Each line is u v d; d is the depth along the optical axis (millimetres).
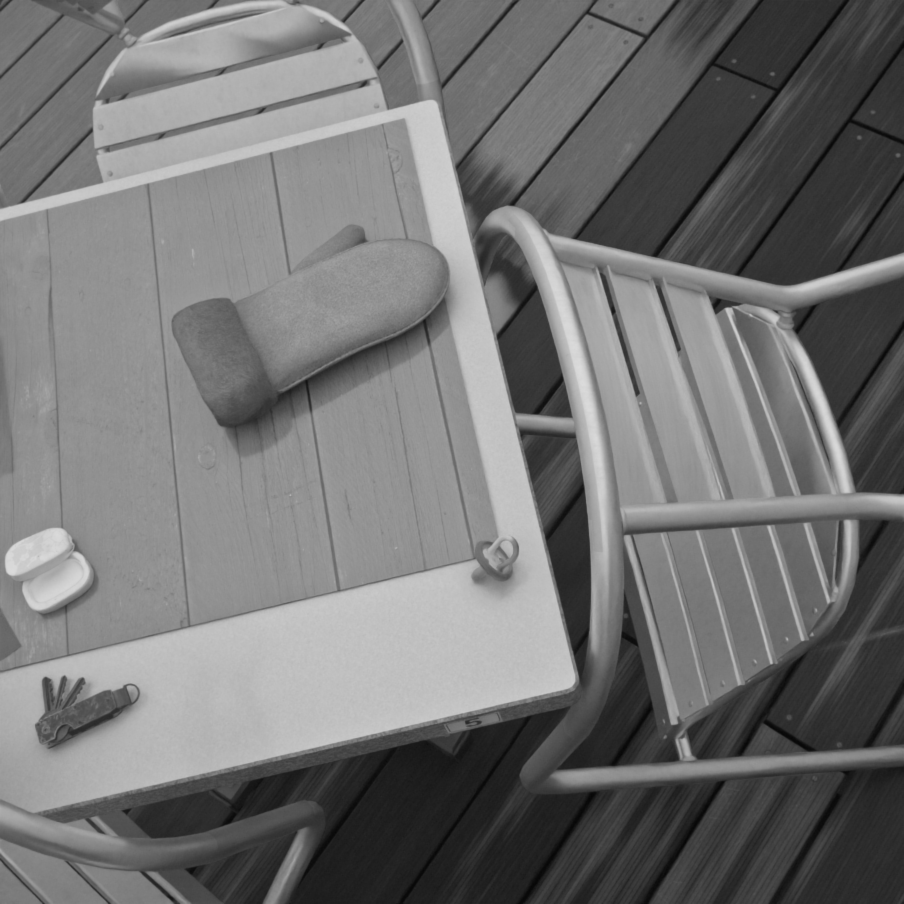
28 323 1390
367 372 1297
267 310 1285
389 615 1179
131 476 1284
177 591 1219
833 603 1314
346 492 1240
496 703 1127
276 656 1178
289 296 1284
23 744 1176
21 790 1157
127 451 1298
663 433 1181
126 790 1142
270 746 1140
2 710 1194
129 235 1424
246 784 1830
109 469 1291
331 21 1727
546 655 1140
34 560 1225
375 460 1251
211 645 1192
